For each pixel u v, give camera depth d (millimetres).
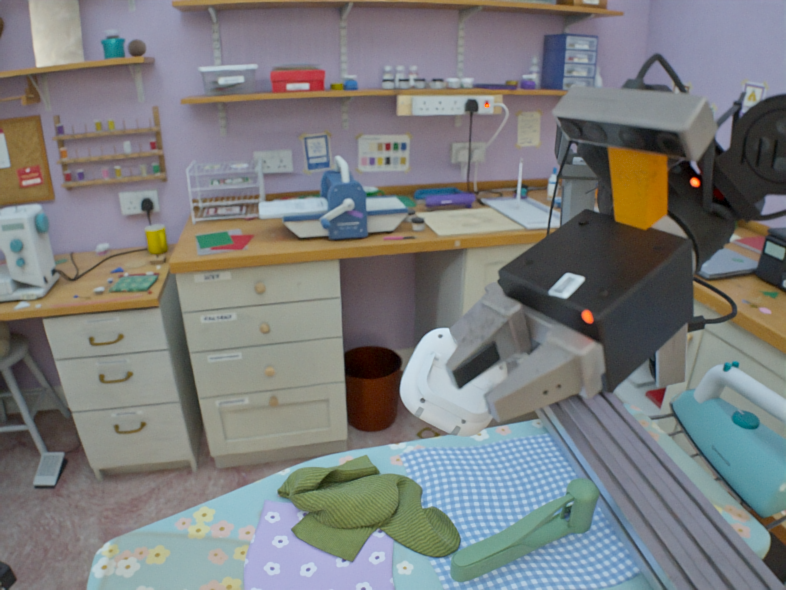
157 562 577
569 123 304
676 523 580
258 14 1838
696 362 1403
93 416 1705
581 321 276
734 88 1793
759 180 284
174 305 1862
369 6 1858
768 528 623
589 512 609
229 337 1672
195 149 1973
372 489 666
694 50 1953
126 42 1763
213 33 1814
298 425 1874
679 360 417
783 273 1285
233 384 1740
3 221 1466
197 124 1939
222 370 1711
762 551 578
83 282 1695
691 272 295
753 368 1207
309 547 609
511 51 2106
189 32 1805
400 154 2170
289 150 2027
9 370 1802
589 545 605
